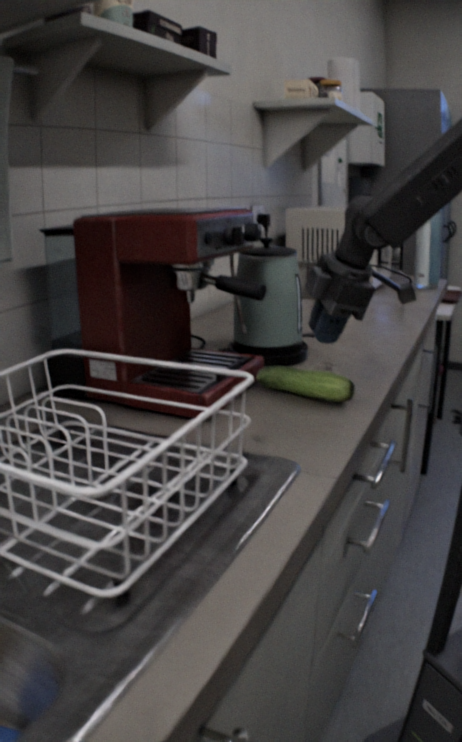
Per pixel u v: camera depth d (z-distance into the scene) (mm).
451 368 3883
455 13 3081
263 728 625
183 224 724
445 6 3091
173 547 531
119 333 822
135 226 755
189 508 551
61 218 947
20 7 607
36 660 406
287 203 1948
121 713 333
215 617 431
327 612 860
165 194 1240
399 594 1705
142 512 591
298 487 631
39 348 945
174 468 634
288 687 705
